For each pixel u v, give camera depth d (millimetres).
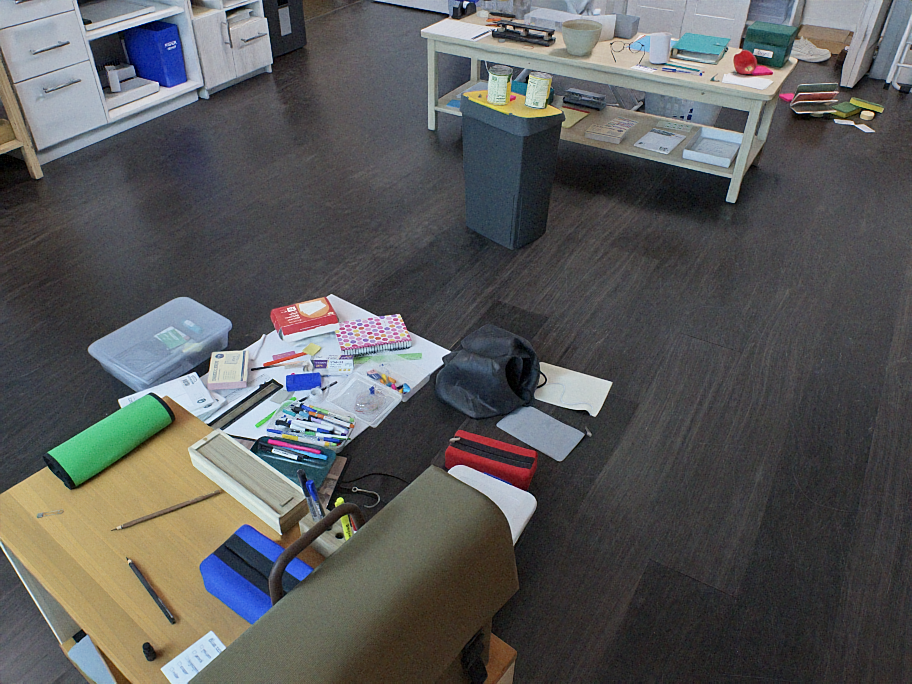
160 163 3195
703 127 3141
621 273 2536
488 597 848
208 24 3627
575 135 3162
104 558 1091
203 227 2763
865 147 3380
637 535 1680
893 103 3819
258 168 3163
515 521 1545
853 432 1943
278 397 2021
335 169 3161
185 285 2460
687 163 2951
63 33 3017
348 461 1847
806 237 2737
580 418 1977
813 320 2331
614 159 3260
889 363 2167
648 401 2031
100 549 1104
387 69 4180
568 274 2529
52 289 2436
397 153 3293
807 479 1814
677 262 2595
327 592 749
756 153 3030
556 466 1842
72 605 1031
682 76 2775
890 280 2514
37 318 2310
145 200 2928
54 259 2581
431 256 2615
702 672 1428
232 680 677
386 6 5239
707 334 2270
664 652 1460
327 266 2558
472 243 2687
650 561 1625
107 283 2466
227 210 2868
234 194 2973
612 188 3039
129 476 1216
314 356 2165
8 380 2080
